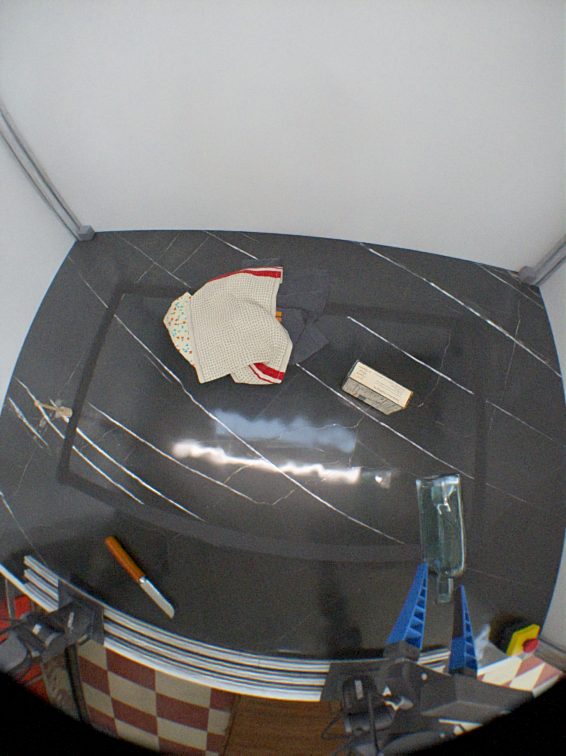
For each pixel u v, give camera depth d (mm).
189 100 379
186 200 615
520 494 377
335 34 257
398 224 596
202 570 354
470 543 348
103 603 289
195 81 345
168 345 558
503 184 418
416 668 84
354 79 322
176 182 564
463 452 436
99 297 623
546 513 341
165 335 569
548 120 259
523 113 273
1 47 163
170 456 455
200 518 403
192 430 478
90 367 536
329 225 641
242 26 256
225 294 586
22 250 527
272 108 392
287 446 464
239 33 267
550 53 155
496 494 387
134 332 575
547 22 112
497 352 526
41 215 568
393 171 472
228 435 475
